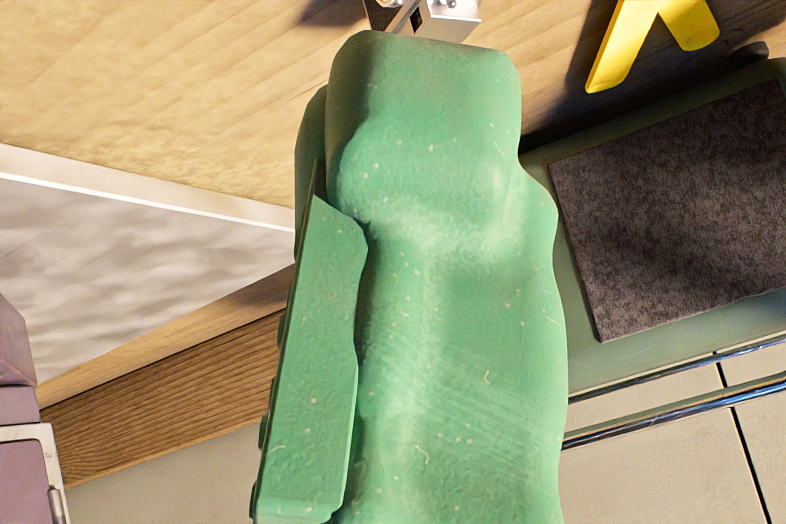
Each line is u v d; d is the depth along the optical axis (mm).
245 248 514
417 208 63
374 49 63
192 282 551
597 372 475
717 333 453
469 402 58
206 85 354
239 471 802
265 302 722
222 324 756
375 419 56
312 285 60
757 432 593
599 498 643
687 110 460
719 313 449
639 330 459
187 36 317
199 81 350
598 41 412
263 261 548
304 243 62
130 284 521
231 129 399
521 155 496
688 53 455
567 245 477
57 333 581
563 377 62
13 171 350
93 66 319
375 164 60
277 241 517
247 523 797
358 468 53
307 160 68
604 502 642
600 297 467
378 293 60
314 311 59
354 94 61
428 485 55
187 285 554
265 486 52
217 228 468
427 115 61
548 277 66
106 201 395
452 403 58
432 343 60
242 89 365
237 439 804
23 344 506
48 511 480
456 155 61
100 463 857
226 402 784
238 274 561
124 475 870
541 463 58
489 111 62
